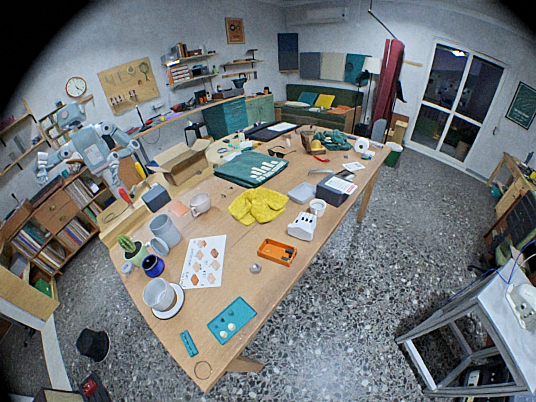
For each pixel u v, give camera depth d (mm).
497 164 2230
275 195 754
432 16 1230
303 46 2717
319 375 1003
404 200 2023
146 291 451
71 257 1545
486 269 1276
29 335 830
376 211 1889
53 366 751
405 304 1264
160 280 476
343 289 1362
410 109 2680
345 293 1342
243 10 1694
